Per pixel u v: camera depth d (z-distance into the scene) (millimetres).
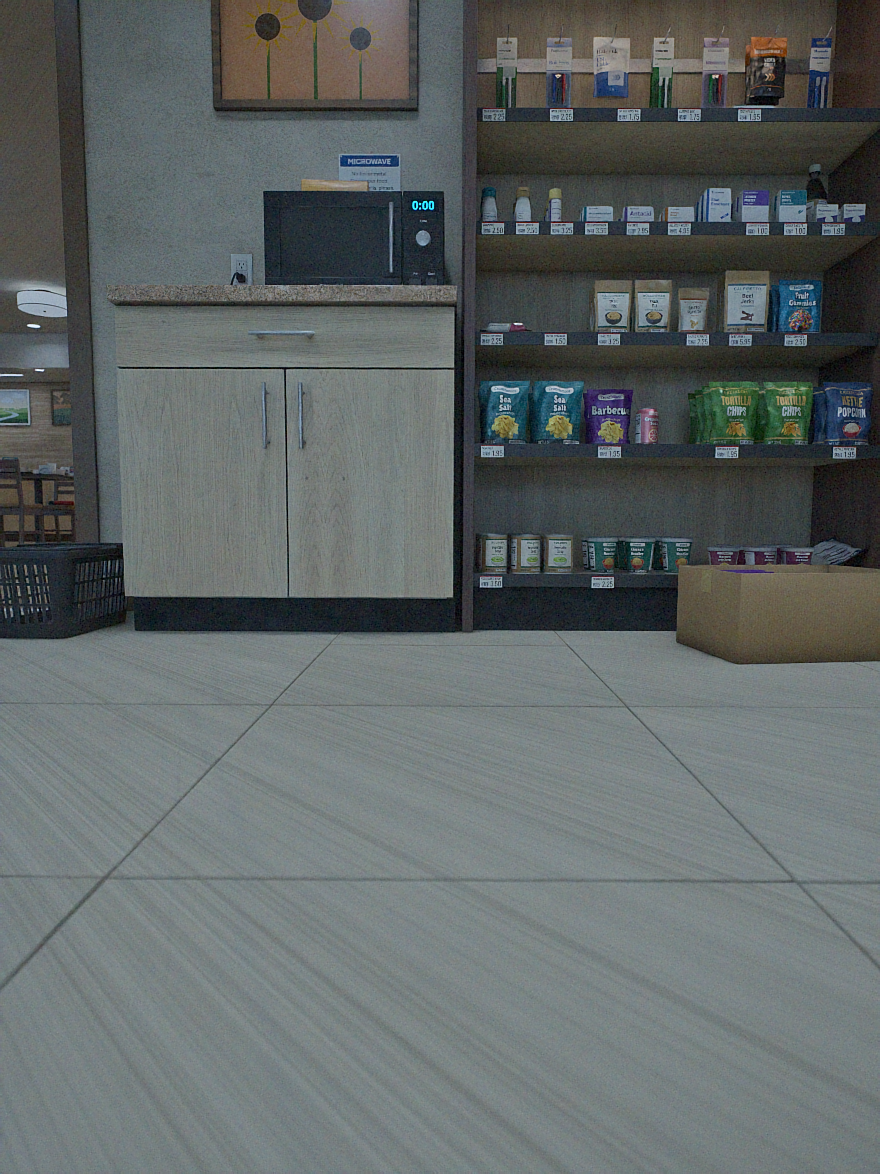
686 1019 459
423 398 1918
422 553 1955
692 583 1800
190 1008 467
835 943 542
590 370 2392
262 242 2387
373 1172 350
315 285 1864
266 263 1989
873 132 2075
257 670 1516
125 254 2393
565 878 639
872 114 2004
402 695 1305
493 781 877
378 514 1946
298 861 668
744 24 2292
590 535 2442
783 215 2056
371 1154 360
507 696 1301
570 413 2045
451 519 1946
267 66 2327
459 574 2483
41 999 476
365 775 896
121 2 2322
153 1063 420
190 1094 397
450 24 2322
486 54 2305
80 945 536
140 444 1933
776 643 1606
